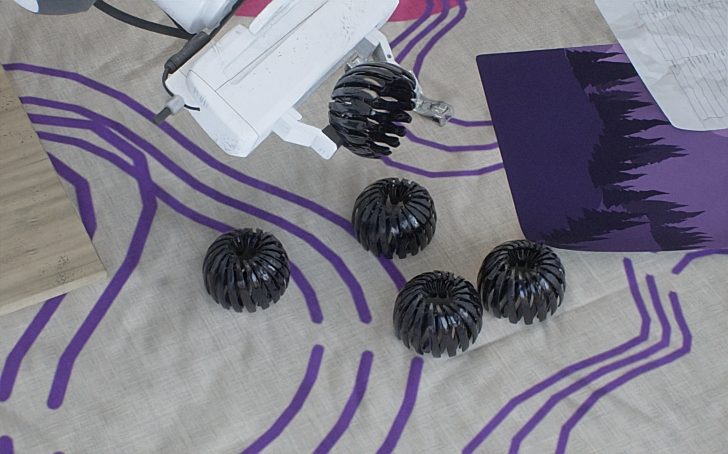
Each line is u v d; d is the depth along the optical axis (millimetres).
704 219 1371
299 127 1153
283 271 1292
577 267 1334
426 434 1216
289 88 1154
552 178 1405
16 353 1269
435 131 1447
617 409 1233
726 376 1256
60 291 1306
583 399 1240
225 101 1131
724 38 1536
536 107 1468
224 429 1219
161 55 1517
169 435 1215
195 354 1269
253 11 1563
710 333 1285
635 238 1350
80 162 1418
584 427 1221
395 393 1243
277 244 1322
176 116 1459
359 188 1397
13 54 1518
